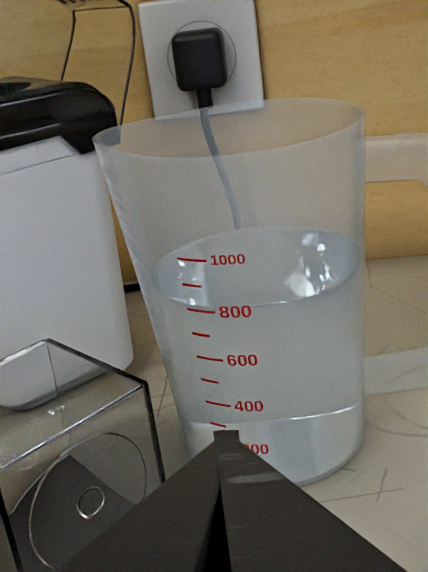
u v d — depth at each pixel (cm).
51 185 41.6
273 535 6.8
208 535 7.2
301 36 55.1
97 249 44.3
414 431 39.5
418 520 33.5
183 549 6.8
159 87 56.7
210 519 7.4
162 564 6.6
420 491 35.2
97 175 43.2
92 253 44.2
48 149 40.9
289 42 55.4
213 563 7.4
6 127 39.2
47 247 42.4
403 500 34.8
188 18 54.6
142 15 54.8
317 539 6.6
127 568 6.6
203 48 53.0
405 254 60.9
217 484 8.1
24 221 41.2
